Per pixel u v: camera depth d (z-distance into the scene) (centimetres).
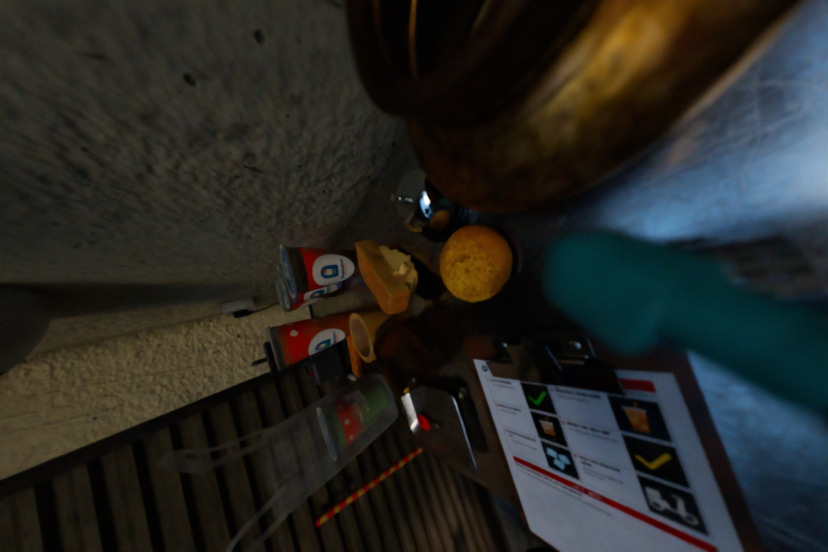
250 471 74.9
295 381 90.7
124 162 17.9
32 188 17.4
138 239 27.0
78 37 11.3
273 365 54.2
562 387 15.3
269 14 12.8
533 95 6.0
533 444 18.4
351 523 88.7
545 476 18.1
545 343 15.7
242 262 42.9
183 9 11.6
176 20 11.8
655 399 11.7
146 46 12.3
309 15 13.4
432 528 110.7
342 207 35.9
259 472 76.6
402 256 26.2
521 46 5.0
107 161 17.4
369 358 33.1
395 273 23.6
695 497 11.3
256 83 15.8
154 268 34.4
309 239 43.2
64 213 20.3
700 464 10.9
